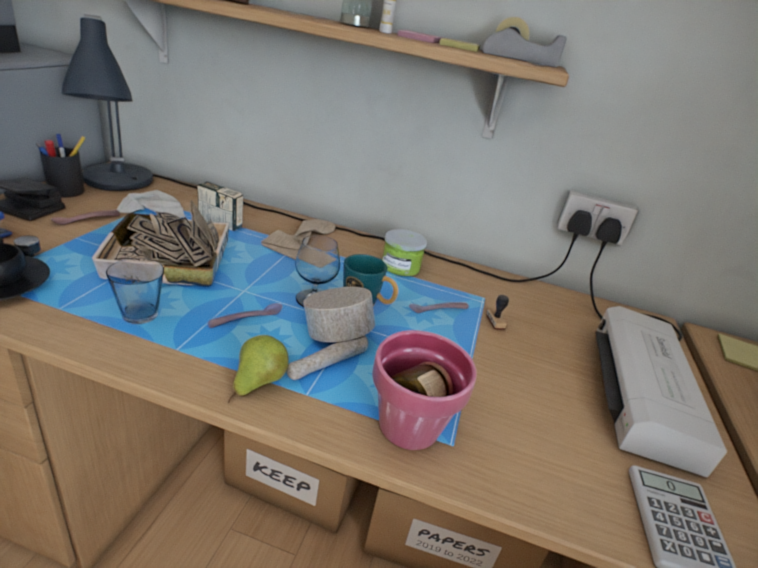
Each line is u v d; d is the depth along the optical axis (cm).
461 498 62.8
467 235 123.7
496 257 124.1
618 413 78.0
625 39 95.9
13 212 105.2
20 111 114.8
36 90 117.1
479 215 120.5
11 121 113.5
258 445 127.7
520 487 65.9
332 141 122.7
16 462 94.3
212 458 147.1
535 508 63.4
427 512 116.2
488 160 113.9
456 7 101.8
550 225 116.6
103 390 101.7
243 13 95.1
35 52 124.8
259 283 98.8
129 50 127.5
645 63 96.8
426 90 110.9
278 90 120.8
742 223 104.6
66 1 126.3
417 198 123.1
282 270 104.7
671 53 94.8
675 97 97.9
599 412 81.9
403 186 122.7
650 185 106.4
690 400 77.5
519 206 116.6
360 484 147.9
